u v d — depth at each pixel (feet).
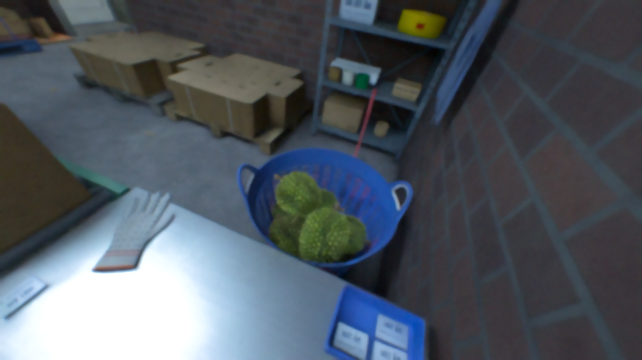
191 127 6.792
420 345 1.329
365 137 6.882
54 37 10.552
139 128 6.438
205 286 1.536
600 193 0.903
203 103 5.927
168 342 1.296
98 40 7.226
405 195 4.402
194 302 1.458
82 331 1.284
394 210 3.328
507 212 1.392
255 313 1.456
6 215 1.504
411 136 6.478
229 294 1.518
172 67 6.813
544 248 1.056
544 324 0.929
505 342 1.076
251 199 3.225
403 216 3.942
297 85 6.572
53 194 1.698
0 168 1.413
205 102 5.876
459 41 4.740
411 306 2.260
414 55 6.145
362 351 1.332
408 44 6.039
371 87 6.151
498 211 1.479
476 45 2.542
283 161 3.960
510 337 1.059
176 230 1.810
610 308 0.742
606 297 0.763
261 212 3.644
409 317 1.453
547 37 1.658
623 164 0.860
